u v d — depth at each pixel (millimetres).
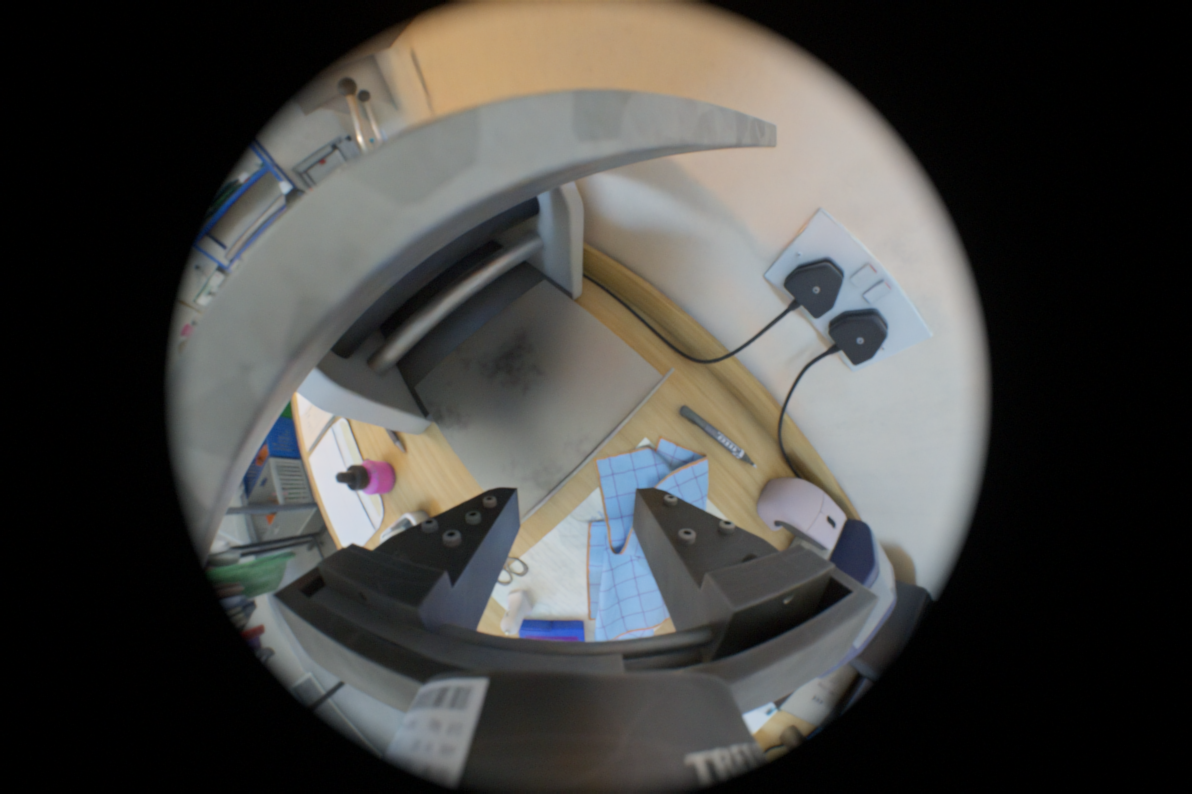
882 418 124
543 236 247
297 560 774
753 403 267
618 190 217
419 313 212
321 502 233
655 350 312
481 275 234
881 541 160
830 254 99
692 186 155
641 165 170
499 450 240
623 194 218
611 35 60
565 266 268
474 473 232
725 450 269
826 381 174
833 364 156
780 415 228
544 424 249
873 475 155
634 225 248
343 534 218
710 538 60
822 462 210
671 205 189
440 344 286
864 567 100
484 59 112
